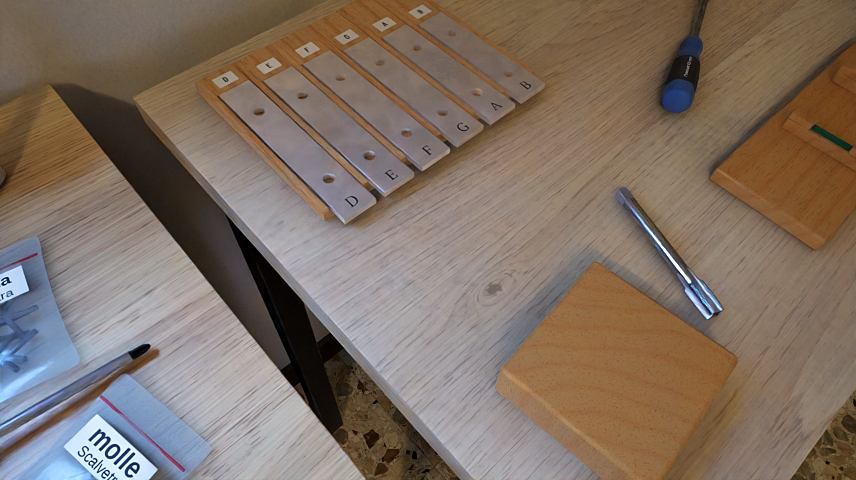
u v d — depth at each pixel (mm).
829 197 393
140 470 290
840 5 530
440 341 344
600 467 294
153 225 385
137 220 387
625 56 486
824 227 379
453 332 347
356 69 454
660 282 368
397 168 399
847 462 1089
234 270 799
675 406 295
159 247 376
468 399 325
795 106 440
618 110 451
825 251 383
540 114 448
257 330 941
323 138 416
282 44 468
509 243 383
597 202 402
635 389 299
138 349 329
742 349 345
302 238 382
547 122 443
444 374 333
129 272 366
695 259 378
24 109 441
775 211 389
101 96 510
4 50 435
